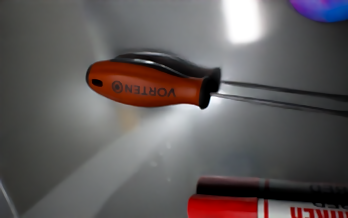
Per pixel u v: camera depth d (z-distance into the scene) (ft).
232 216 0.502
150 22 0.488
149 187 0.641
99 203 0.734
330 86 0.417
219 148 0.531
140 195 0.663
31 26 0.594
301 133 0.460
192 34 0.468
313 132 0.452
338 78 0.409
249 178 0.530
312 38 0.402
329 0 0.291
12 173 0.840
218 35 0.452
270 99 0.458
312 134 0.453
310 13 0.321
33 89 0.666
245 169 0.526
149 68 0.454
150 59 0.516
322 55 0.405
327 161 0.461
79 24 0.547
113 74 0.465
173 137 0.562
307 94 0.433
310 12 0.319
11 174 0.844
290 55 0.422
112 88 0.471
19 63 0.651
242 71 0.459
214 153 0.539
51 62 0.611
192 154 0.560
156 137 0.579
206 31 0.457
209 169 0.558
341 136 0.437
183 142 0.557
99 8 0.517
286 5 0.399
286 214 0.468
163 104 0.469
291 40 0.414
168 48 0.494
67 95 0.631
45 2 0.557
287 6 0.399
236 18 0.431
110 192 0.701
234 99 0.435
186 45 0.479
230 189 0.556
